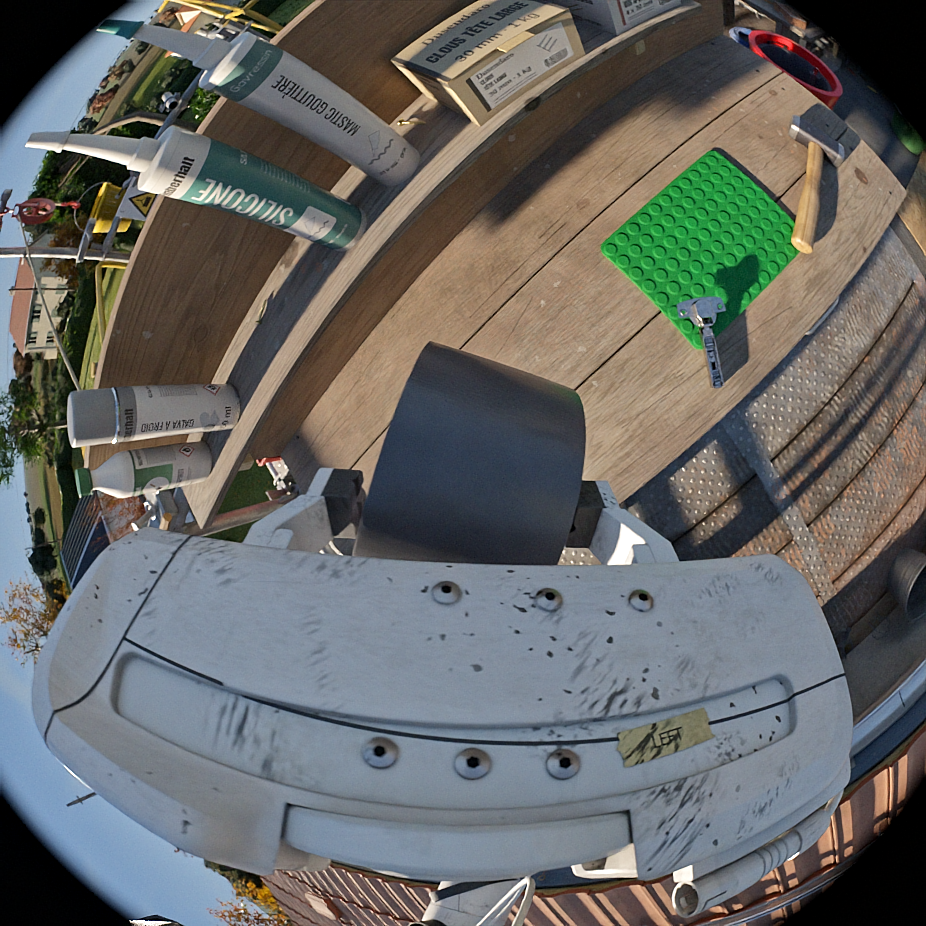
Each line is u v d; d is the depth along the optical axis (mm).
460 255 542
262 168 201
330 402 681
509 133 390
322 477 124
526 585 80
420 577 81
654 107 366
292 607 72
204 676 55
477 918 225
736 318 394
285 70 135
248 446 441
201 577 74
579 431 123
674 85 335
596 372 488
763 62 221
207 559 79
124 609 62
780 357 373
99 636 53
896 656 585
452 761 51
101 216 1016
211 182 175
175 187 159
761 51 306
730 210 360
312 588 76
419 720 55
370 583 79
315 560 83
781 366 977
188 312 337
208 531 955
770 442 1031
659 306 434
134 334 298
